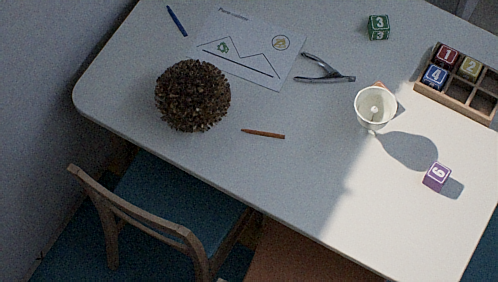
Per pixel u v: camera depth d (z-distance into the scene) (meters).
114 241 2.127
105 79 1.908
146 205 2.003
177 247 1.874
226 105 1.783
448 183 1.800
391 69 1.918
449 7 2.216
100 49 2.038
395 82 1.904
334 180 1.804
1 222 1.983
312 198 1.787
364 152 1.831
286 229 1.978
